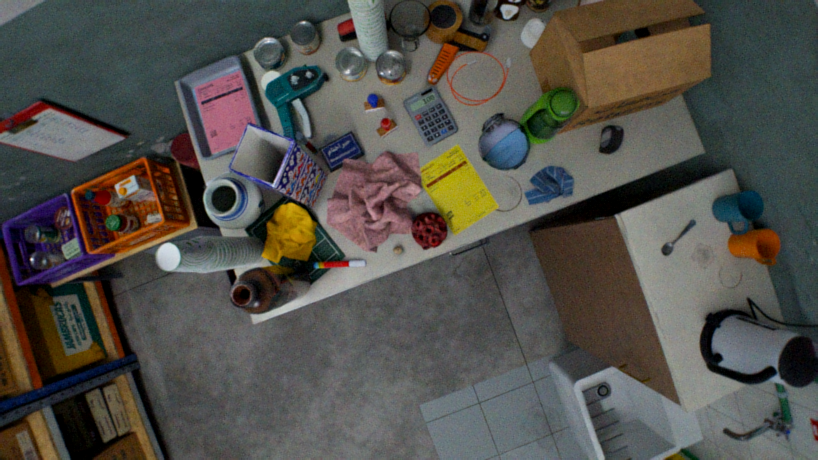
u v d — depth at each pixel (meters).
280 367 1.816
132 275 1.835
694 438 1.481
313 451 1.800
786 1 0.652
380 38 0.895
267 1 0.856
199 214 1.706
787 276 0.880
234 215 0.840
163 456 1.800
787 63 0.702
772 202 0.859
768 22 0.706
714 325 0.905
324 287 0.973
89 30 0.717
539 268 1.829
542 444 1.797
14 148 0.958
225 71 0.990
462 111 0.989
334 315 1.825
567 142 0.985
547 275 1.688
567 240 1.328
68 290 1.607
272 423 1.806
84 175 1.276
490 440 1.799
